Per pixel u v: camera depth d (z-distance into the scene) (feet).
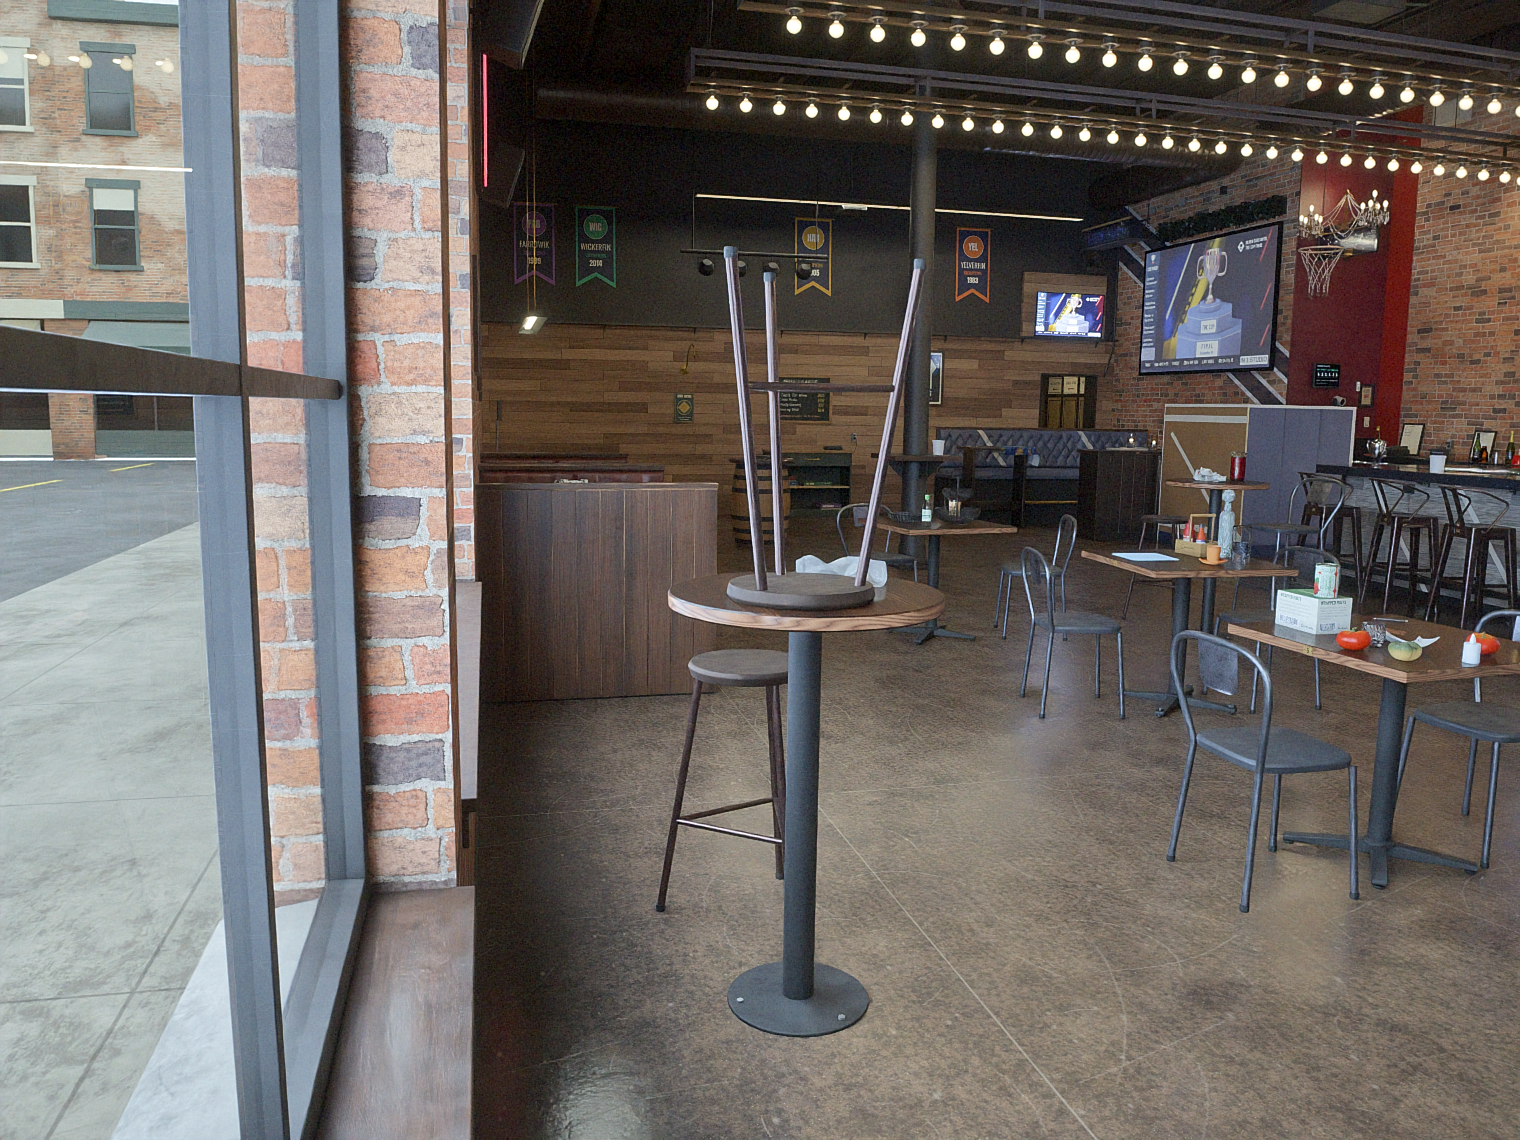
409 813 5.548
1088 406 54.840
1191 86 44.721
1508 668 10.651
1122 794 14.125
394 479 5.315
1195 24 24.322
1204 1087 7.912
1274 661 21.898
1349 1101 7.729
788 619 7.605
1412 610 27.926
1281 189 42.365
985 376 52.728
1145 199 49.671
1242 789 14.343
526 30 16.332
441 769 5.557
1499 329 37.919
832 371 50.904
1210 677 11.195
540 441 48.207
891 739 16.402
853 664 21.211
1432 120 40.391
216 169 2.928
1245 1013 8.913
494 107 45.949
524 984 9.263
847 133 39.313
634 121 37.695
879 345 51.270
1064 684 19.852
